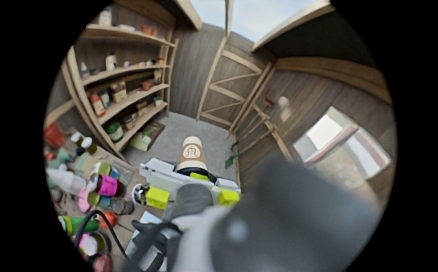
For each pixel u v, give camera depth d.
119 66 0.340
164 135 1.473
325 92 0.331
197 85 1.497
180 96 1.665
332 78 0.230
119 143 0.617
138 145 1.025
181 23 0.515
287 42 0.403
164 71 1.179
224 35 0.756
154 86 1.021
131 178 0.255
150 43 0.500
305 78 0.521
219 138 2.061
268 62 1.028
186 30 0.641
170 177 0.105
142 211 0.202
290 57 0.643
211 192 0.118
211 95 1.672
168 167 0.120
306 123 0.542
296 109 0.668
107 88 0.339
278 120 0.926
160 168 0.105
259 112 1.281
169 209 0.065
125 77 0.496
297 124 0.644
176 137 1.569
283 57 0.775
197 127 2.012
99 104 0.250
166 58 0.989
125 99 0.573
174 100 1.729
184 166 0.186
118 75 0.396
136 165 0.900
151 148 1.189
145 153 1.084
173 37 0.702
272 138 0.972
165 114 1.863
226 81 1.427
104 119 0.326
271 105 1.039
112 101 0.461
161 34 0.519
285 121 0.810
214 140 1.946
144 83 0.730
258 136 1.280
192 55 1.030
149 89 0.901
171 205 0.071
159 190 0.091
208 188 0.114
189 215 0.057
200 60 1.116
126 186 0.221
